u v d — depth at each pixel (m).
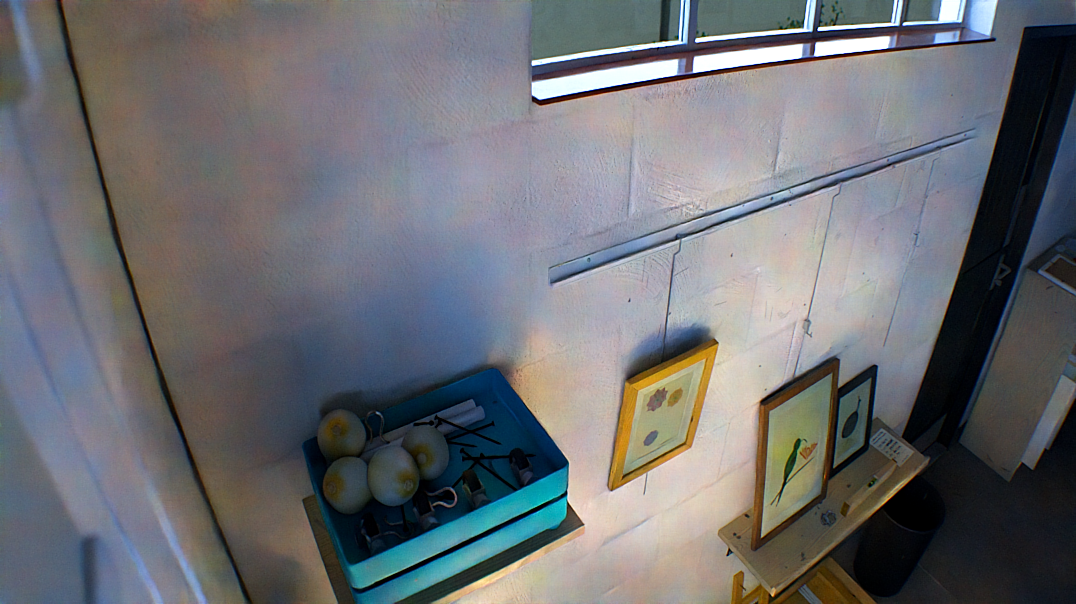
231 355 0.880
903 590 2.540
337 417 0.935
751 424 1.735
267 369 0.917
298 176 0.828
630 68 1.078
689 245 1.272
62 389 0.365
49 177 0.438
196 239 0.784
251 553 1.045
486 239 1.023
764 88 1.197
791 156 1.332
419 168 0.911
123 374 0.577
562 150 1.023
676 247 1.258
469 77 0.888
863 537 2.571
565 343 1.214
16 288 0.196
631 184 1.133
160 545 0.525
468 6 0.840
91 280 0.527
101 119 0.659
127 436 0.242
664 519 1.709
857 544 2.753
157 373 0.848
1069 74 2.175
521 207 1.031
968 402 3.022
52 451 0.317
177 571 0.559
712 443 1.659
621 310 1.253
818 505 1.958
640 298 1.266
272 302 0.880
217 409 0.900
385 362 1.024
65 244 0.453
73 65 0.656
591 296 1.193
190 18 0.670
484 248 1.028
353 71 0.801
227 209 0.791
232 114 0.741
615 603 1.781
